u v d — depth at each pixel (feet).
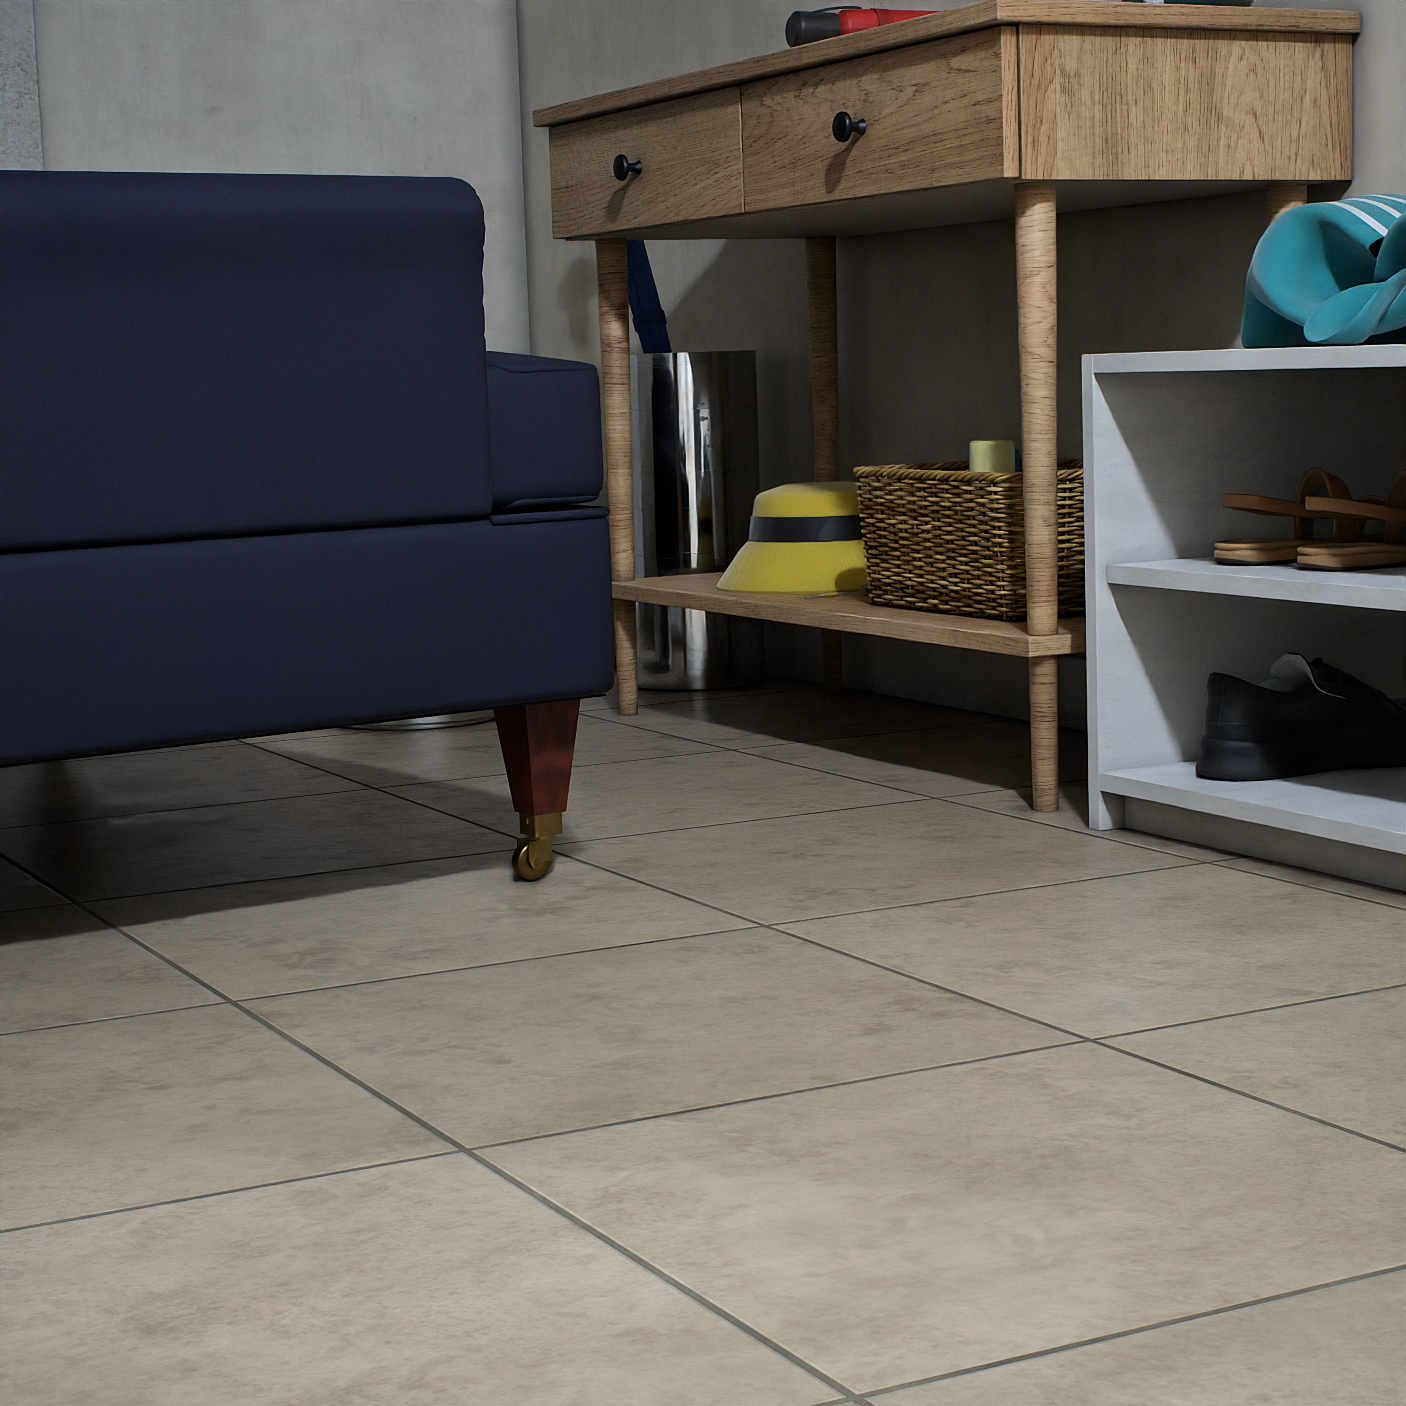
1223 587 7.945
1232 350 7.753
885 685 12.127
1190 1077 5.626
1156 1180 4.937
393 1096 5.685
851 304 12.162
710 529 12.435
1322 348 7.408
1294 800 7.869
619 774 10.066
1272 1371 4.000
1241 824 8.059
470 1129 5.419
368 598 7.331
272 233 7.051
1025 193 8.671
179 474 6.978
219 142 14.421
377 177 7.335
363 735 11.394
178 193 6.910
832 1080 5.696
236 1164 5.231
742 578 10.926
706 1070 5.810
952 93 8.721
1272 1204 4.777
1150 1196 4.845
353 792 9.846
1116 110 8.666
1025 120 8.509
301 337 7.151
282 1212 4.921
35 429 6.740
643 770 10.146
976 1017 6.196
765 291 12.860
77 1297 4.500
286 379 7.135
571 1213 4.859
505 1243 4.704
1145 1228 4.670
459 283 7.420
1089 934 7.036
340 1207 4.939
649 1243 4.678
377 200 7.238
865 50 9.087
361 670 7.338
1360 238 7.952
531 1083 5.752
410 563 7.402
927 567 9.730
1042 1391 3.953
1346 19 9.001
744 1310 4.332
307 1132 5.436
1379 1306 4.255
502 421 7.580
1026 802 9.135
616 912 7.524
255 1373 4.129
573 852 8.478
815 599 10.482
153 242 6.863
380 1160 5.226
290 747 11.100
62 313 6.757
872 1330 4.224
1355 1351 4.068
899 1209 4.819
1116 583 8.417
